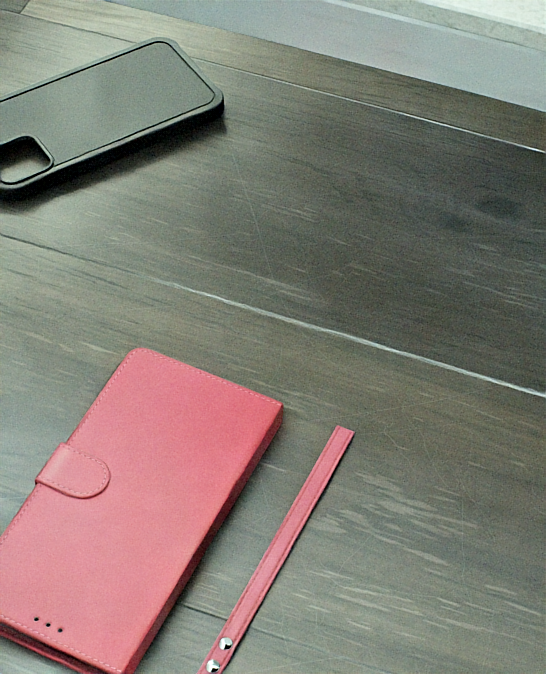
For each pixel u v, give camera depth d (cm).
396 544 71.5
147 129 87.6
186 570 68.7
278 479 73.7
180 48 92.4
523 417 76.6
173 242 83.5
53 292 80.9
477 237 84.5
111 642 65.8
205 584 69.8
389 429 75.8
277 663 67.3
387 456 74.8
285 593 69.6
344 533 71.8
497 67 63.2
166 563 68.5
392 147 88.9
